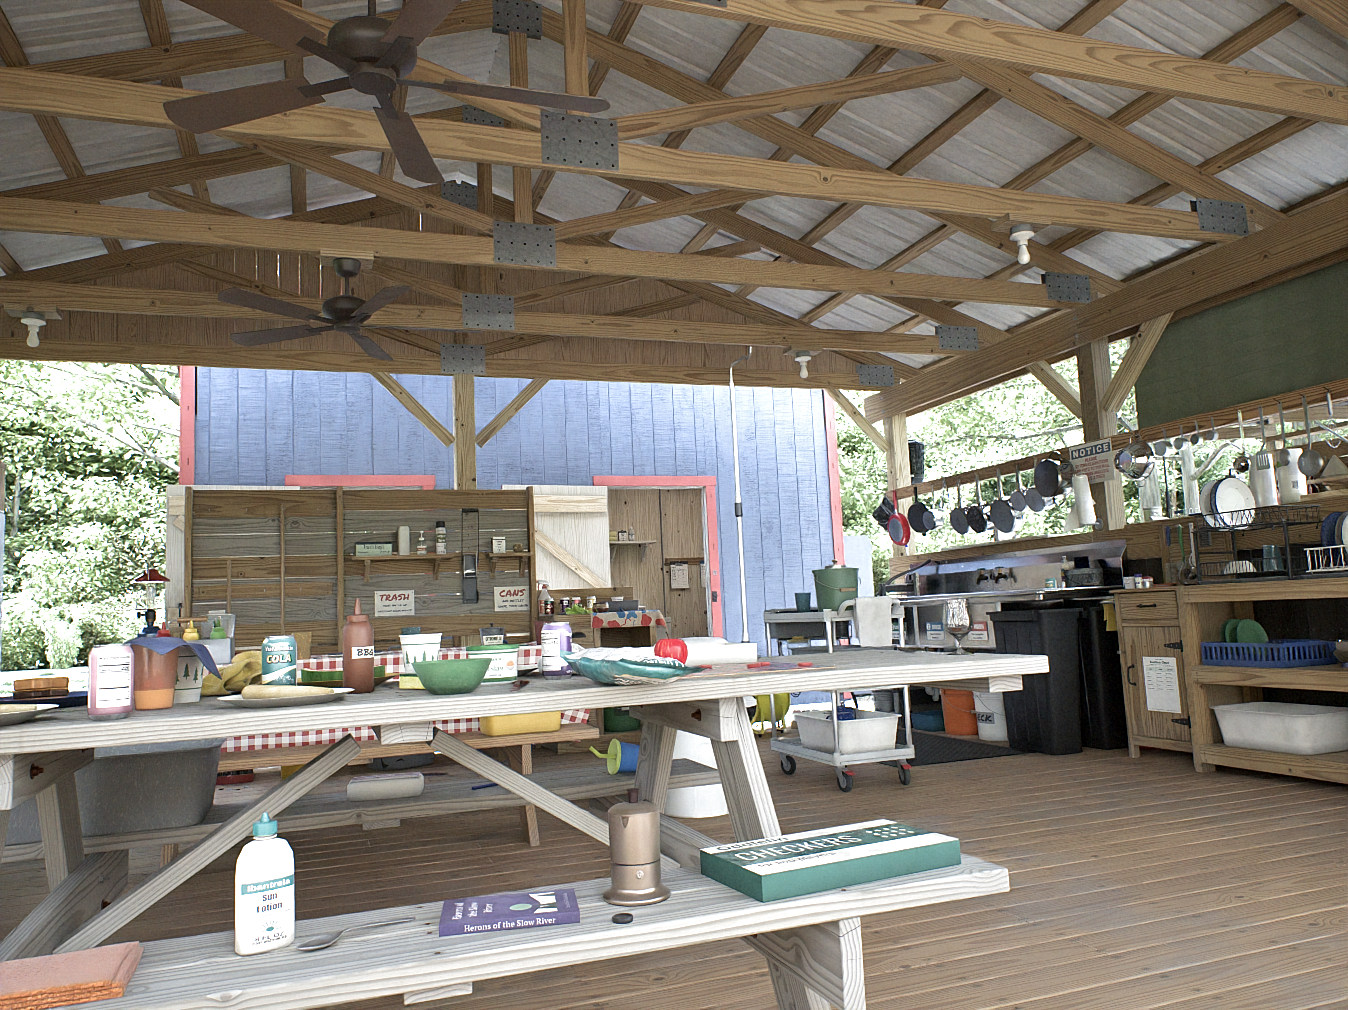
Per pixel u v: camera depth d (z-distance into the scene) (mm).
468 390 7175
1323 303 4979
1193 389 5712
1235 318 5456
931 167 5840
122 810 2268
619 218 5289
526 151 3944
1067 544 6362
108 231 4443
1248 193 5340
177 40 4687
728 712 1975
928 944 2574
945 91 5182
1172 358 5857
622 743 2801
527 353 7451
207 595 6399
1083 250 6260
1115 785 4589
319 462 8029
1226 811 3946
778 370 8106
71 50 4487
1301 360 5086
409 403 7073
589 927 1420
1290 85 3809
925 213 5993
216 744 2383
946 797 4496
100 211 4442
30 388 16400
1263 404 5042
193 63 4653
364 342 5064
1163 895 2895
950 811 4193
